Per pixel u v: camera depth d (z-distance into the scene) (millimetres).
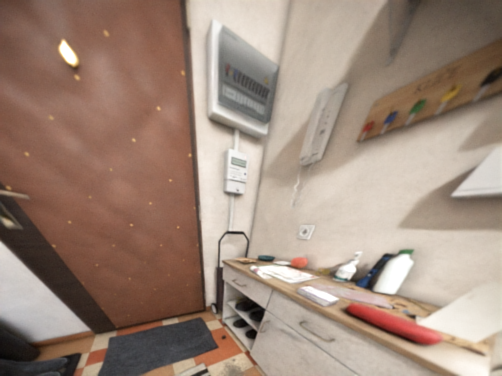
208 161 726
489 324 269
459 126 340
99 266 783
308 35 518
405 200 438
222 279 1008
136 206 689
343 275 576
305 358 500
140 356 910
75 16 388
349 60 454
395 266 451
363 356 338
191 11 469
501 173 293
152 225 764
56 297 812
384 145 443
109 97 483
